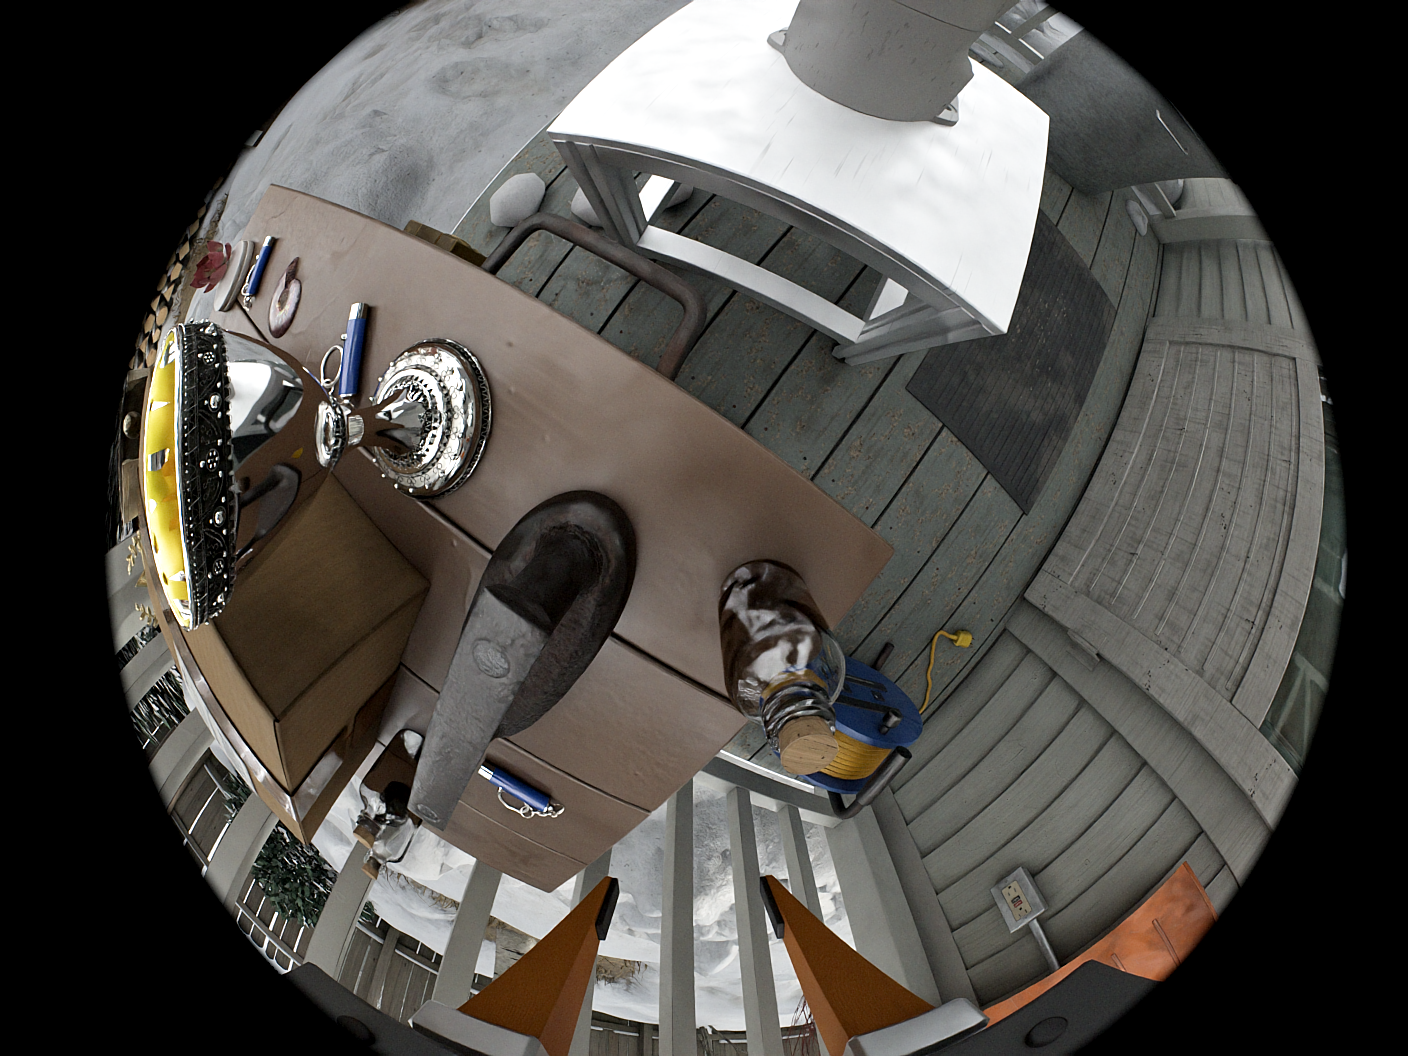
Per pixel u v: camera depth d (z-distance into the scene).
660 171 0.243
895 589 0.771
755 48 0.164
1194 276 0.383
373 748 0.222
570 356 0.160
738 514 0.183
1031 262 0.578
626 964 1.269
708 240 0.578
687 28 0.148
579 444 0.171
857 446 0.691
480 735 0.098
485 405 0.159
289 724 0.072
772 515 0.184
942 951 0.396
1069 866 0.336
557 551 0.141
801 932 0.068
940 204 0.221
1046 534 0.760
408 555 0.180
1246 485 0.259
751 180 0.220
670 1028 0.200
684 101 0.188
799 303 0.494
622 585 0.172
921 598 0.780
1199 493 0.390
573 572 0.137
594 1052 1.168
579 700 0.207
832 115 0.195
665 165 0.231
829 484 0.707
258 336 0.122
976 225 0.225
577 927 0.067
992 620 0.810
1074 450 0.707
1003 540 0.757
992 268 0.237
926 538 0.745
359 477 0.165
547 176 0.510
